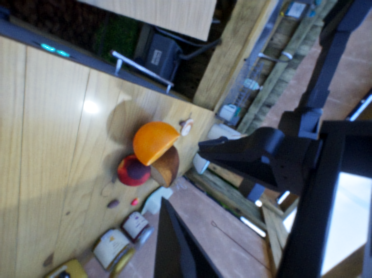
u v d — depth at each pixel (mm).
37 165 145
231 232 775
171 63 1069
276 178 82
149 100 243
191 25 470
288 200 1121
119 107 196
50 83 120
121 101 193
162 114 304
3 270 174
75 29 696
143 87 215
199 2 445
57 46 249
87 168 204
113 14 799
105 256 329
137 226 424
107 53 872
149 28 968
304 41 1029
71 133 158
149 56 1054
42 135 135
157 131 220
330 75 219
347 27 199
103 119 184
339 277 596
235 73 696
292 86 1118
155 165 327
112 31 839
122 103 197
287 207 1083
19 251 179
